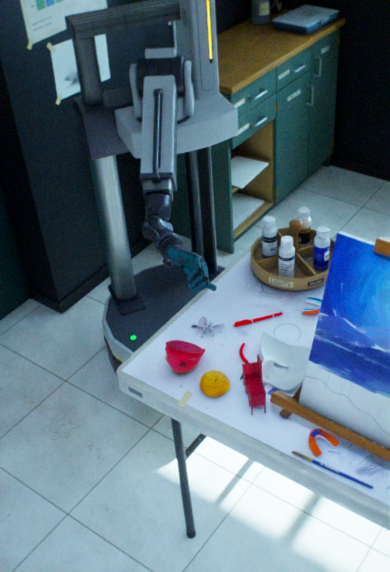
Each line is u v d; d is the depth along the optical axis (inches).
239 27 132.65
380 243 50.06
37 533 86.73
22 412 103.11
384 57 134.21
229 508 88.15
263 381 65.56
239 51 122.05
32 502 90.46
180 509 88.46
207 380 64.26
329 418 57.75
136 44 113.29
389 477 56.19
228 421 61.95
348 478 56.23
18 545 85.48
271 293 75.74
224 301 75.15
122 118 83.48
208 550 83.63
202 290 70.66
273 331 70.93
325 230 73.97
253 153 133.59
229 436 61.04
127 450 96.46
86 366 110.07
